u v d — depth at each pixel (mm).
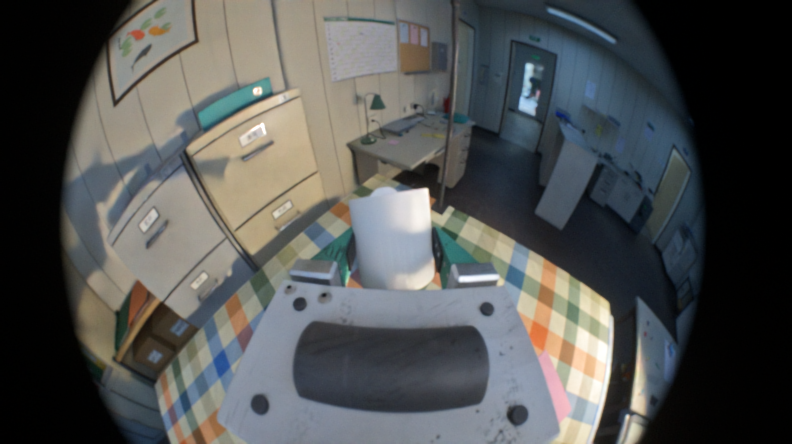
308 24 779
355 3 876
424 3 1261
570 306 392
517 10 1454
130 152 268
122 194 274
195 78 462
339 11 850
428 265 125
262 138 522
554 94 2050
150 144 381
